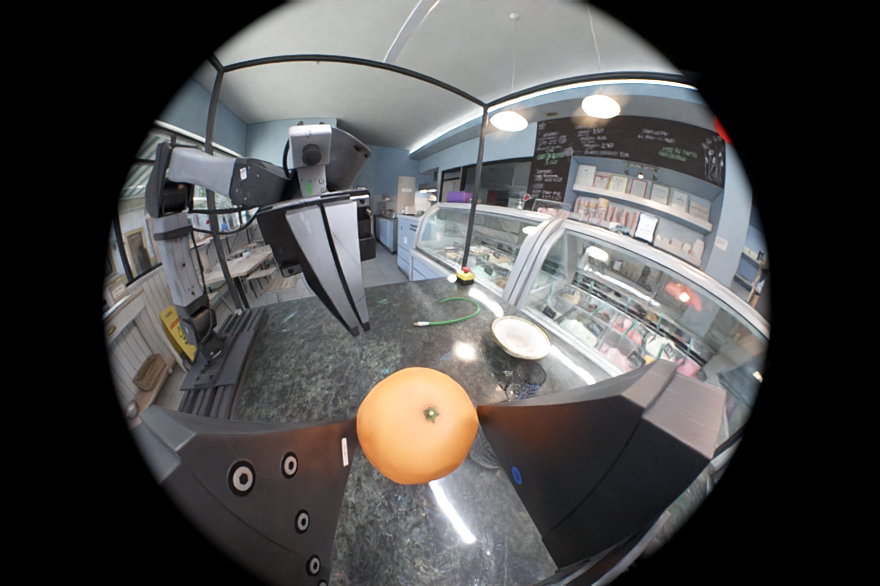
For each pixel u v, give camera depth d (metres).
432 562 0.079
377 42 0.683
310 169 0.114
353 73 1.170
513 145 2.370
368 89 1.627
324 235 0.100
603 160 1.337
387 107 2.277
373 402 0.076
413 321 0.556
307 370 0.331
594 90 0.717
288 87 1.006
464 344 0.484
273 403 0.238
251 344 0.328
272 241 0.101
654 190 1.053
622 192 1.446
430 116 2.676
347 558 0.065
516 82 1.255
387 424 0.067
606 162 1.343
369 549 0.085
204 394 0.152
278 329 0.423
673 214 0.846
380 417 0.069
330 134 0.094
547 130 1.751
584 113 1.145
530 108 1.526
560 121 1.514
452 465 0.063
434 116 2.667
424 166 5.218
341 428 0.062
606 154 1.224
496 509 0.147
